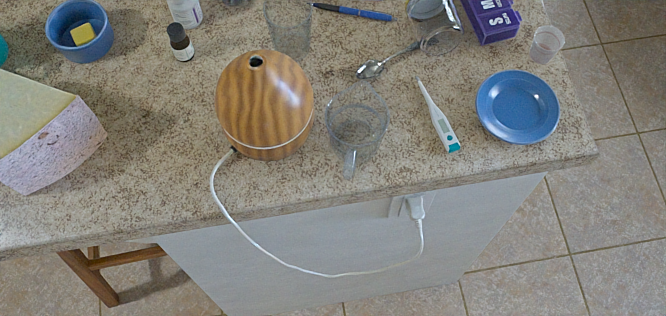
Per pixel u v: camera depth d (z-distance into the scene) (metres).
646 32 2.026
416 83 0.893
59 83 0.893
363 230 1.079
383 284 1.548
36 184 0.812
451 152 0.847
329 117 0.871
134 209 0.817
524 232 1.754
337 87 0.890
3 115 0.752
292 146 0.812
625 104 1.920
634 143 1.866
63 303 1.672
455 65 0.906
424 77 0.897
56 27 0.900
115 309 1.667
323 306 1.671
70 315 1.660
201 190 0.827
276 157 0.823
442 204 1.021
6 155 0.730
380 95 0.885
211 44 0.919
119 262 1.408
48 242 0.800
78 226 0.807
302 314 1.663
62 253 1.275
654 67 1.972
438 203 1.012
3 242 0.798
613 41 2.013
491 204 1.070
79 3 0.902
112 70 0.902
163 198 0.823
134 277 1.701
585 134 0.861
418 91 0.888
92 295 1.681
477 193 0.999
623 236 1.750
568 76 0.899
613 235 1.751
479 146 0.854
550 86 0.892
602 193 1.801
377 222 1.050
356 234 1.095
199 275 1.165
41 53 0.913
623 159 1.844
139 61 0.908
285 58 0.777
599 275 1.705
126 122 0.868
